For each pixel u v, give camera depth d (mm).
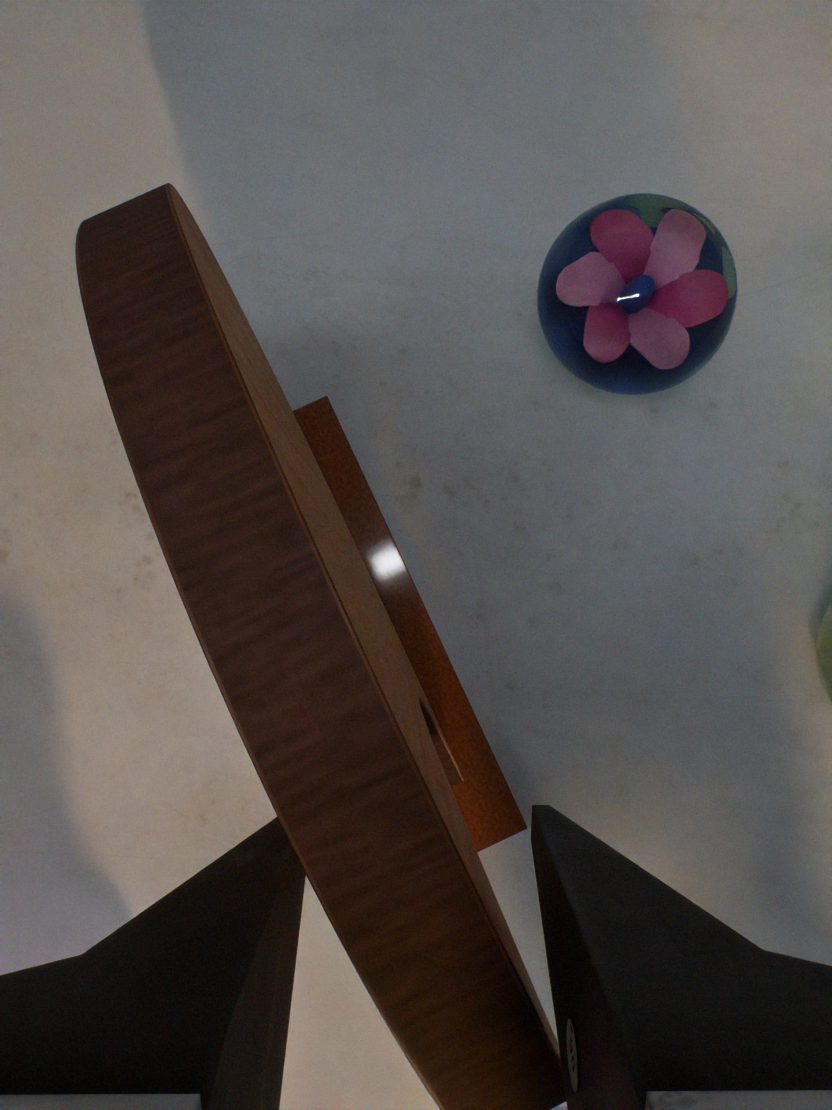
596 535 297
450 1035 102
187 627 294
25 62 302
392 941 97
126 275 118
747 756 295
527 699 295
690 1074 68
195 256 124
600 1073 80
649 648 296
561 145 303
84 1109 63
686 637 296
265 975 91
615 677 295
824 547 298
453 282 300
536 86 304
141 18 303
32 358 298
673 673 296
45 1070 69
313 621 95
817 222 303
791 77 305
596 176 303
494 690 295
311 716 95
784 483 299
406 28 304
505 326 300
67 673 293
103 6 303
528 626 296
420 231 301
